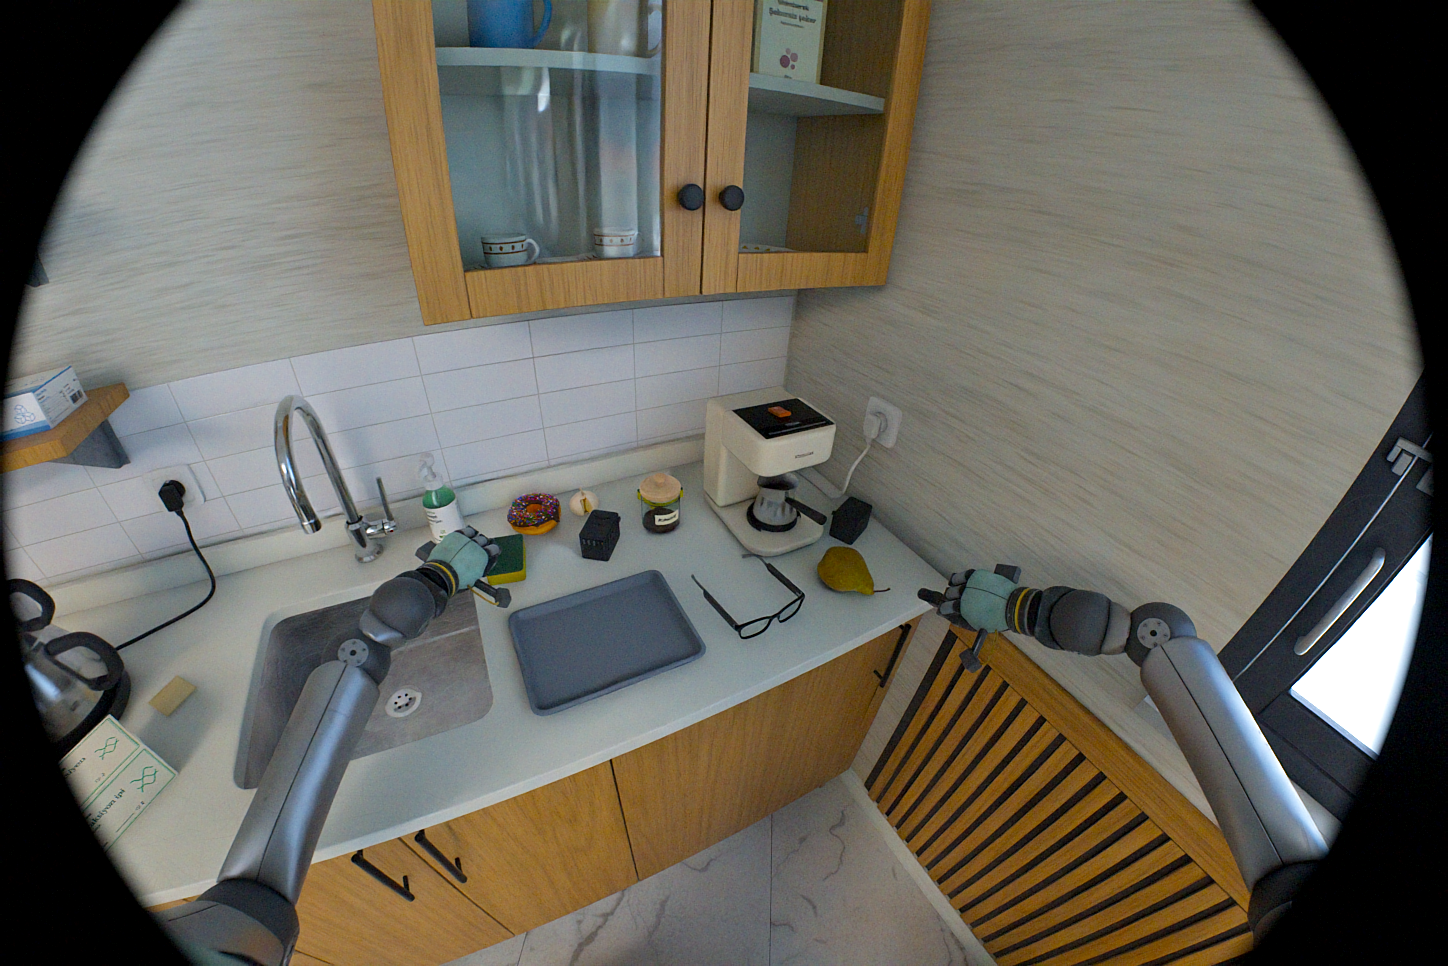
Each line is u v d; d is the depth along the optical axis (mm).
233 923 240
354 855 503
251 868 326
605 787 732
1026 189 605
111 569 683
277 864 337
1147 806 595
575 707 646
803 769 1138
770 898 1132
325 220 637
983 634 596
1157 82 425
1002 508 769
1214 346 458
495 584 820
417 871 628
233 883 311
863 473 1058
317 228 637
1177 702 387
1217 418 471
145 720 529
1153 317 510
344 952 672
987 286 701
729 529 983
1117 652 468
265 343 674
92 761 406
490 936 888
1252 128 363
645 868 1035
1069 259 582
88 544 638
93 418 498
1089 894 694
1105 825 660
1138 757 607
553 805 692
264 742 605
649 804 842
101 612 661
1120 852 638
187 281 576
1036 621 546
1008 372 706
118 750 426
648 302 960
